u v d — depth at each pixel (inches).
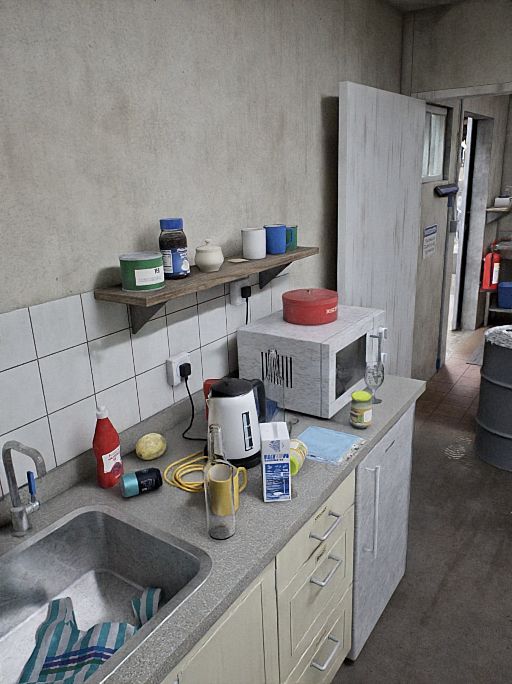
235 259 68.59
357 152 89.30
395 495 76.89
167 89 59.78
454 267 326.05
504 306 217.68
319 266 96.34
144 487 53.19
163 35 58.14
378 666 73.70
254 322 74.19
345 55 92.93
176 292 54.24
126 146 56.18
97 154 53.31
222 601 40.38
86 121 51.70
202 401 72.31
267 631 49.66
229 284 74.17
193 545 46.21
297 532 51.92
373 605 75.84
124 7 53.40
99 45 51.65
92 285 55.16
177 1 59.09
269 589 48.74
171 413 67.36
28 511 48.88
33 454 43.32
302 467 57.62
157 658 35.61
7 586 45.54
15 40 44.81
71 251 52.45
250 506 51.32
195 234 67.25
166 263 58.29
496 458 119.75
